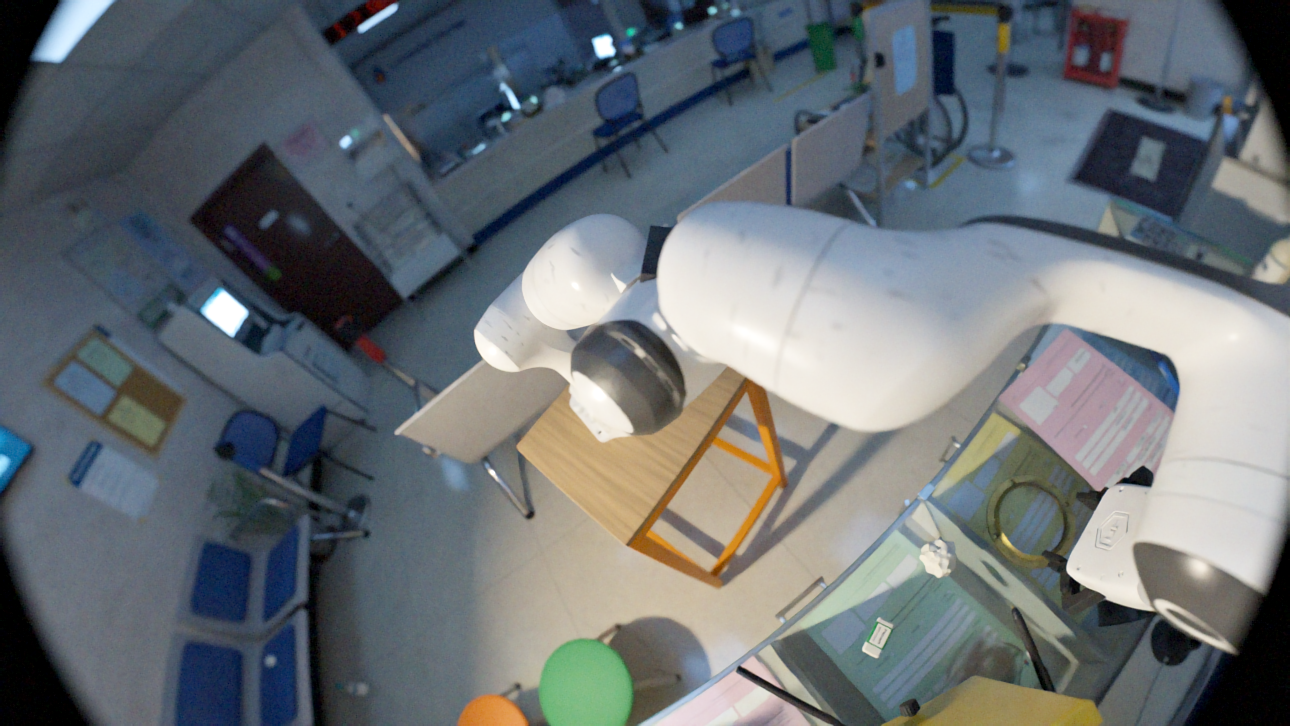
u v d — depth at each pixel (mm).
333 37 2365
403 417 2530
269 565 1466
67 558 634
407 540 1816
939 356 145
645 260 325
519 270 3169
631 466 745
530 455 857
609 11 3438
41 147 737
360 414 2675
